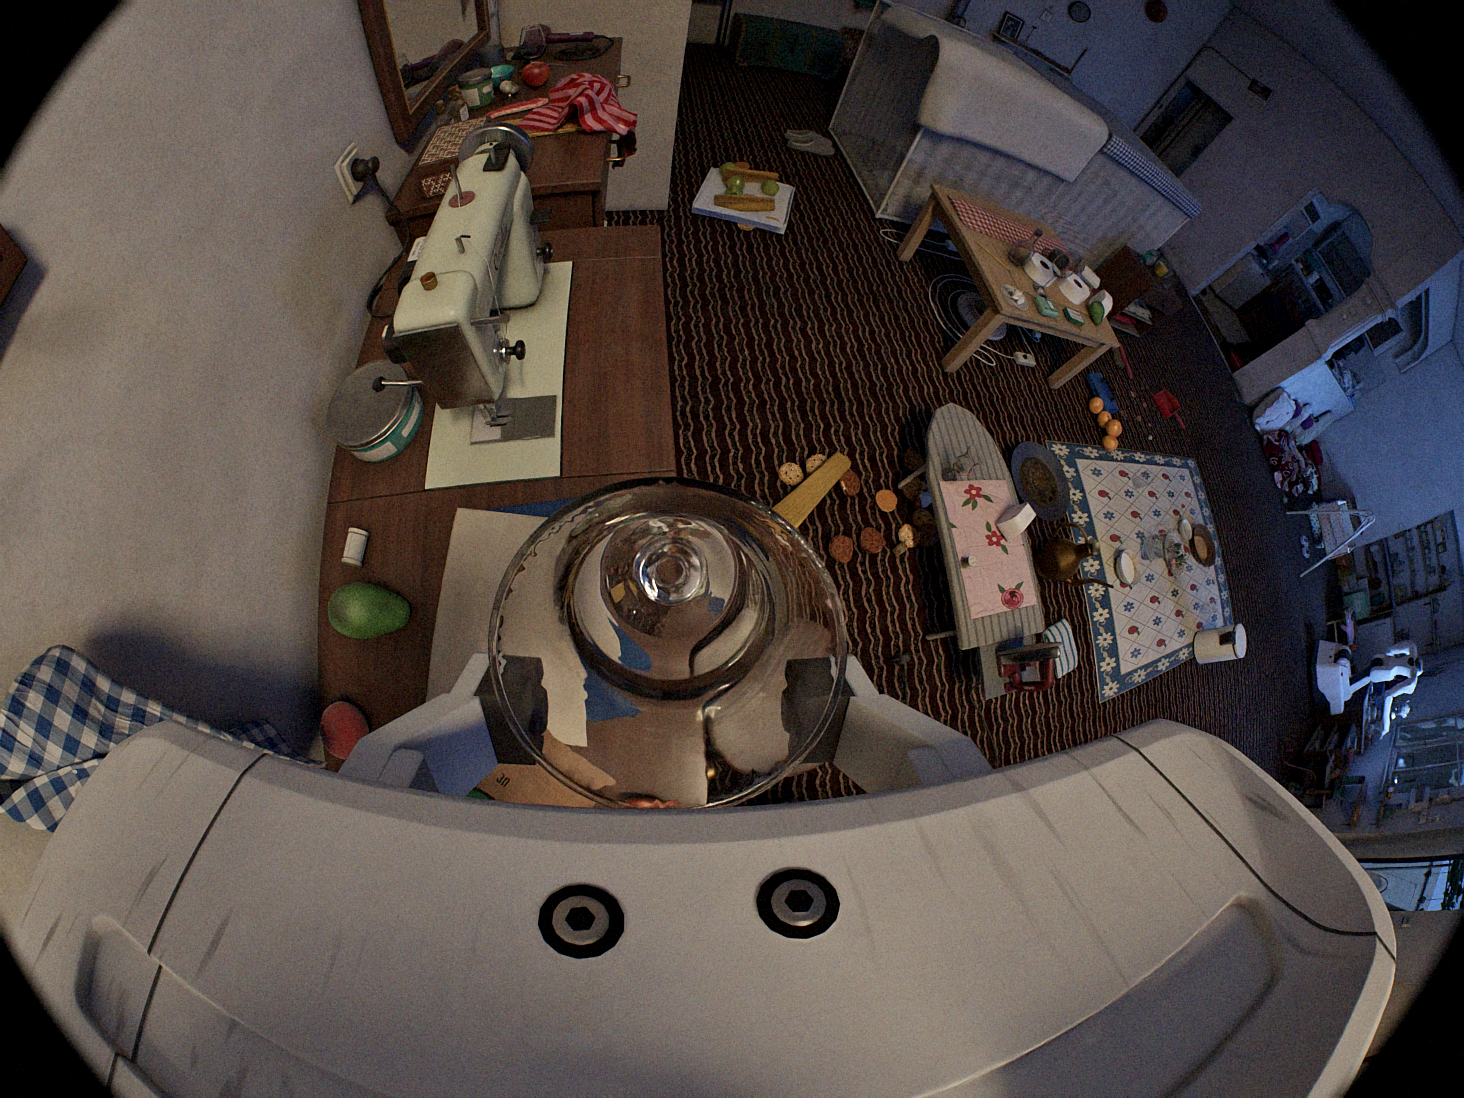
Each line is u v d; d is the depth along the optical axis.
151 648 0.189
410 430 0.510
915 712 0.080
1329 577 2.442
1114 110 2.324
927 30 0.991
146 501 0.191
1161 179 1.187
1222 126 1.590
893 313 1.703
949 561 1.213
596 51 0.780
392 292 0.573
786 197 1.805
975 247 1.334
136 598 0.177
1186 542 1.759
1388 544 1.846
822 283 1.682
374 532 0.488
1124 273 1.762
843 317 1.648
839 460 1.350
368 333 0.550
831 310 1.648
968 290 1.760
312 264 0.396
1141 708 1.466
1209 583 1.739
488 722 0.079
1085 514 1.630
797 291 1.647
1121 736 0.059
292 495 0.428
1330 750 1.342
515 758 0.083
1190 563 1.730
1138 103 2.091
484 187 0.367
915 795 0.053
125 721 0.119
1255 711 1.639
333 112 0.305
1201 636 1.570
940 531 1.243
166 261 0.154
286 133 0.240
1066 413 1.760
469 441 0.535
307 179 0.321
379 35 0.279
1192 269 2.615
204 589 0.269
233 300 0.268
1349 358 1.941
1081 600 1.524
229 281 0.253
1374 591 2.126
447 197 0.362
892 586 1.403
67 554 0.099
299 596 0.436
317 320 0.439
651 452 0.570
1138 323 2.051
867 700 0.085
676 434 1.413
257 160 0.217
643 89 1.094
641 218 1.643
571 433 0.560
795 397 1.514
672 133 1.302
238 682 0.303
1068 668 1.420
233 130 0.156
